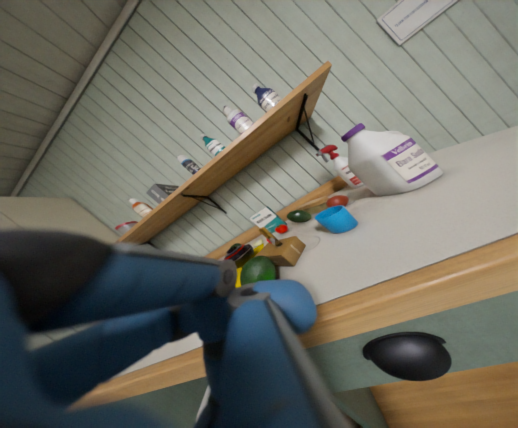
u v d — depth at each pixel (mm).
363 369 175
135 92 717
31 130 797
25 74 630
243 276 215
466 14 484
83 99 767
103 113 771
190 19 603
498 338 139
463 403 237
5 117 705
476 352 146
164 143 765
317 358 182
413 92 558
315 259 236
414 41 520
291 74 601
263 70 612
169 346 252
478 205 148
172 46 639
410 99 565
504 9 469
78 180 917
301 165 691
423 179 244
